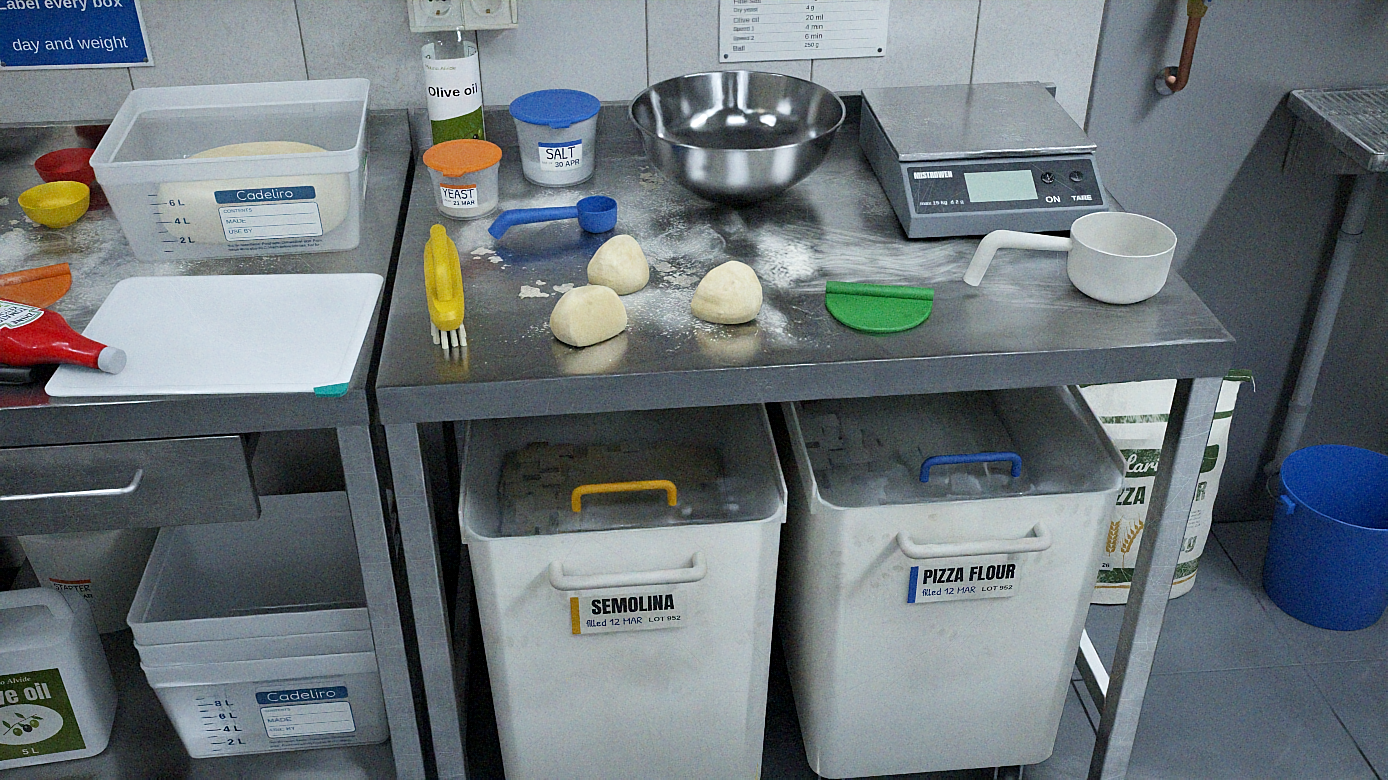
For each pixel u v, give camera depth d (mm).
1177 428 1659
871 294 1663
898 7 2059
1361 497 2512
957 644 1854
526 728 1846
